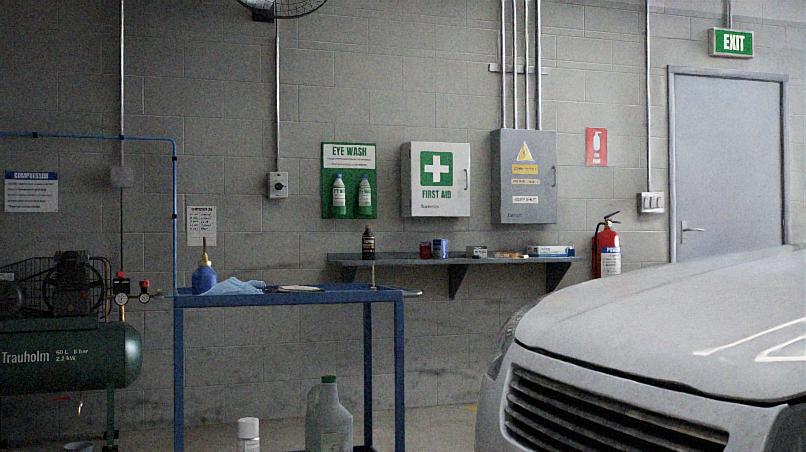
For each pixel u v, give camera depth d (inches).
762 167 214.08
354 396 175.06
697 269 77.83
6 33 152.91
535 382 63.68
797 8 218.98
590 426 56.09
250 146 168.22
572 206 194.22
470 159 185.25
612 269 189.20
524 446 62.13
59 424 155.01
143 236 160.77
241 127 167.66
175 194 161.35
